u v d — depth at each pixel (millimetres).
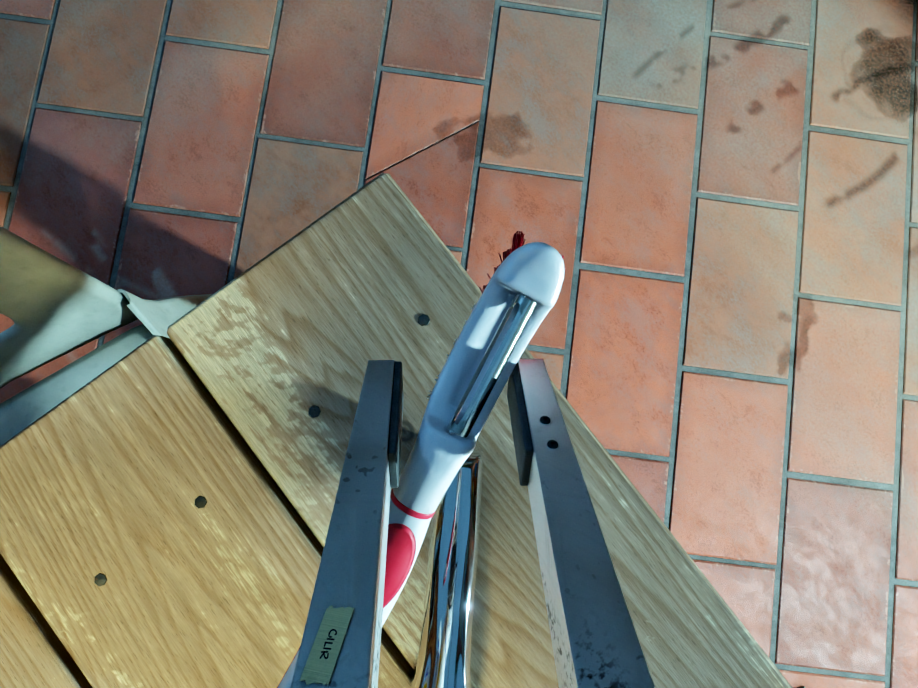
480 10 1223
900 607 1117
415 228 344
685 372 1154
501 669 319
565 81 1212
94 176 1157
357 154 1180
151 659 313
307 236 342
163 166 1163
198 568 319
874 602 1116
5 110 1166
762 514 1127
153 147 1167
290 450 328
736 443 1141
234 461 326
